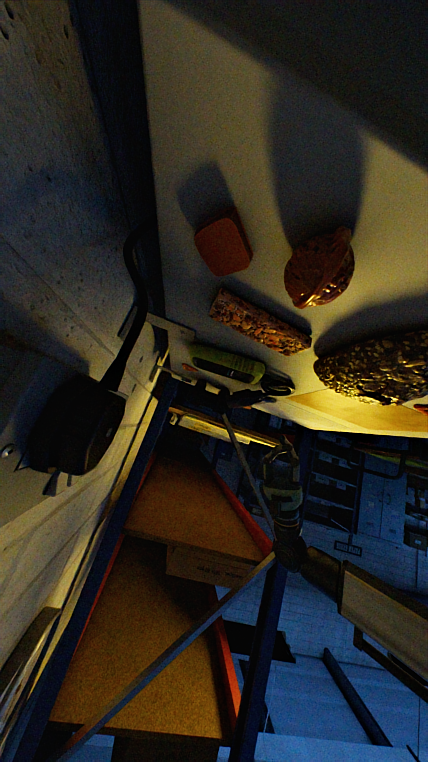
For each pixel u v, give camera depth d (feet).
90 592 1.610
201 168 0.306
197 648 2.389
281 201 0.313
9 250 0.299
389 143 0.229
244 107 0.237
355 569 1.158
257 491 2.109
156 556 3.681
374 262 0.354
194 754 1.811
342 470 10.940
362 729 7.076
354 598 1.038
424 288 0.368
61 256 0.385
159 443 5.546
